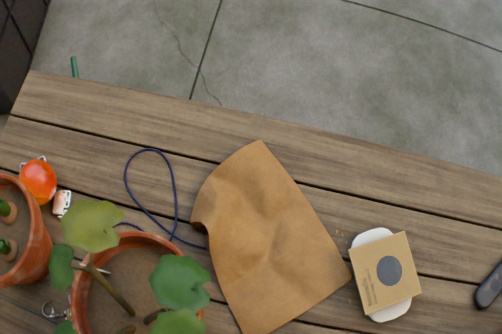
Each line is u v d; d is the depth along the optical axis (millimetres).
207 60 1900
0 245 556
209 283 698
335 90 1854
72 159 777
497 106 1860
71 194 743
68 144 789
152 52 1915
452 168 785
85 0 2049
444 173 780
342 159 787
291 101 1827
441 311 680
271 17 2004
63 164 773
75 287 531
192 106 823
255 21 1992
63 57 1907
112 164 775
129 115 813
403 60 1933
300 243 716
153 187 760
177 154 793
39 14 1947
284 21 1997
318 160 785
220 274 685
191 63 1893
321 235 727
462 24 2053
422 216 748
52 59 1904
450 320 673
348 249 685
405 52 1953
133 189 758
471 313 677
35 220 578
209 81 1858
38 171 686
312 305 685
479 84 1904
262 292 684
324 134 805
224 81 1859
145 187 760
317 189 765
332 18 2014
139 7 2023
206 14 2005
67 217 443
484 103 1862
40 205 711
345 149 795
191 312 430
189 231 731
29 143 788
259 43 1942
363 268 675
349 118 1803
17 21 1715
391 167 783
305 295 691
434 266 712
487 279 687
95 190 755
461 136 1787
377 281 667
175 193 753
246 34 1960
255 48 1930
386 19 2029
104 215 461
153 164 777
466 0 2131
